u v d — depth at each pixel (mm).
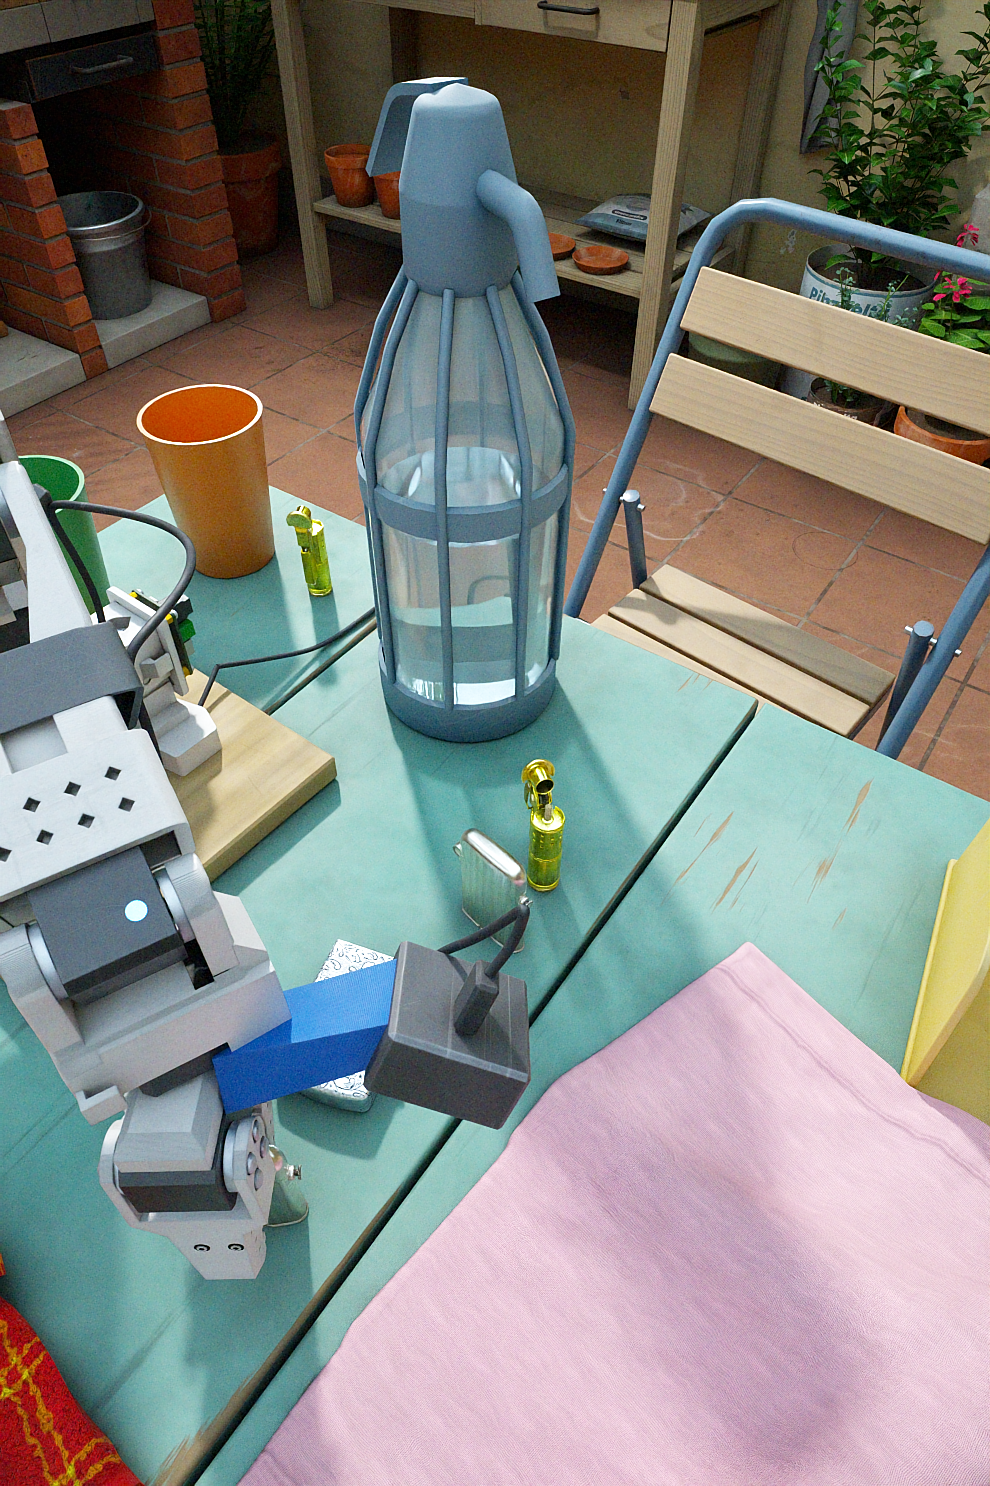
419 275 379
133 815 234
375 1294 346
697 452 2172
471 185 352
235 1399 323
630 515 1031
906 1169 364
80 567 364
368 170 405
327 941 447
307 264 2623
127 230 2360
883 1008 426
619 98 2350
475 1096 260
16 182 2078
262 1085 271
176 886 236
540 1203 364
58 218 2154
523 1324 336
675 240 2028
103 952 225
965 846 489
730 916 459
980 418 806
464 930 452
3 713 243
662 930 453
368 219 2423
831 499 2044
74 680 251
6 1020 418
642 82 2296
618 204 2283
